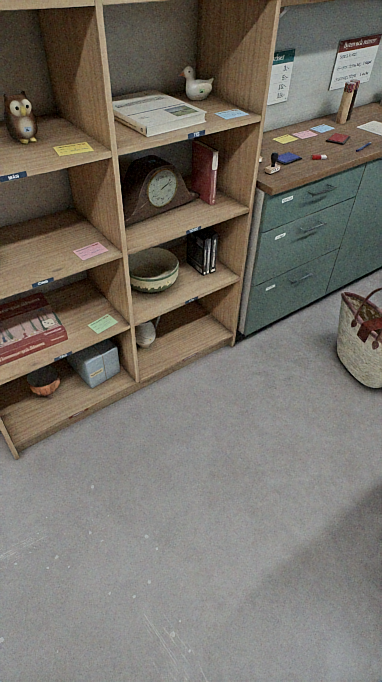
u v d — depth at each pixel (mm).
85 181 1494
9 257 1438
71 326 1699
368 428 1932
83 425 1910
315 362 2215
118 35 1439
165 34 1526
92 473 1746
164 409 1981
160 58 1562
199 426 1918
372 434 1909
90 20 1056
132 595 1439
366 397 2058
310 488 1720
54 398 1890
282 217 1802
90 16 1049
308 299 2366
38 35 1311
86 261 1432
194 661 1320
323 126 2122
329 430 1919
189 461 1793
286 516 1638
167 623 1386
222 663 1318
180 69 1630
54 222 1609
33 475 1736
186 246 2138
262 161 1810
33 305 1702
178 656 1328
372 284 2708
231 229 1876
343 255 2306
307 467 1786
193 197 1726
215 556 1530
